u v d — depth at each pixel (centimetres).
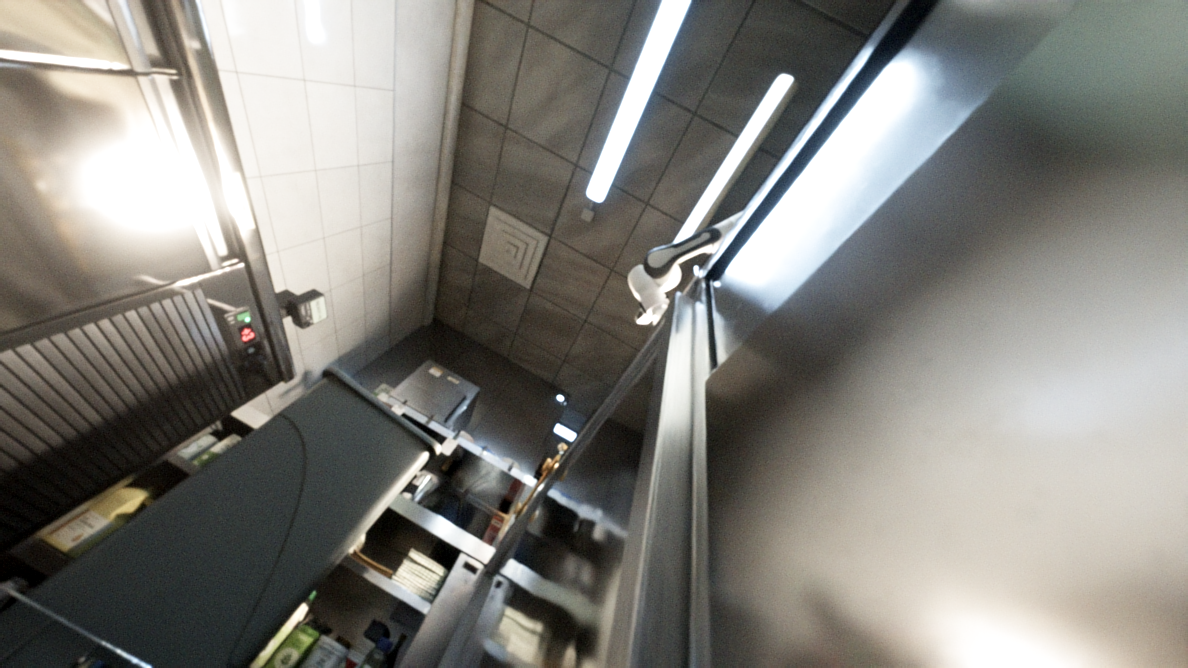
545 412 326.0
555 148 228.8
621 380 65.7
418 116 203.6
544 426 313.6
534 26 196.9
